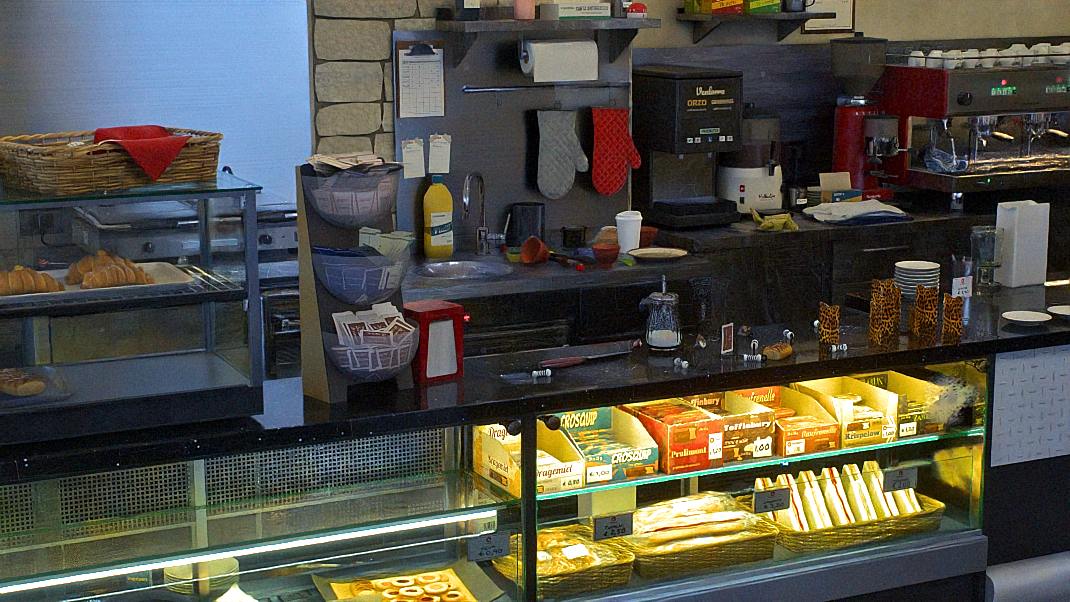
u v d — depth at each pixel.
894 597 3.932
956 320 3.928
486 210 5.462
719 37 6.103
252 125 5.092
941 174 5.978
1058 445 4.066
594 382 3.484
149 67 4.930
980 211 6.000
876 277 5.772
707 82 5.535
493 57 5.381
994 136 6.051
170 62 4.954
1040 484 4.097
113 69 4.886
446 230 5.323
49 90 4.818
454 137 5.369
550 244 5.577
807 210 5.869
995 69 5.980
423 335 3.465
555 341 5.018
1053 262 6.107
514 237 5.440
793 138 6.304
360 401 3.340
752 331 3.971
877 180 6.191
